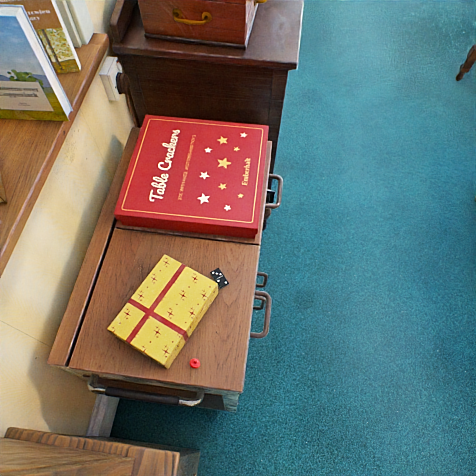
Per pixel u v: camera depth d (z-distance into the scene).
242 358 0.799
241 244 0.927
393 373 1.497
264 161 0.976
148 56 1.027
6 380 0.770
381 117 2.160
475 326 1.590
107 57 1.036
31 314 0.830
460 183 1.943
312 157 2.016
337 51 2.435
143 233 0.939
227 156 0.982
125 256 0.909
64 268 0.949
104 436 1.330
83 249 1.040
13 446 0.583
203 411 1.426
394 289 1.665
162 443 1.374
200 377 0.780
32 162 0.729
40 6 0.723
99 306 0.849
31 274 0.812
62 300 0.959
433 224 1.825
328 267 1.712
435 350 1.541
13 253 0.743
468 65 2.206
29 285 0.809
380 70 2.352
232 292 0.868
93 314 0.841
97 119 1.028
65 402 1.046
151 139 1.007
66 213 0.926
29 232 0.786
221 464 1.345
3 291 0.727
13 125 0.774
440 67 2.371
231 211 0.902
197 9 0.924
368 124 2.134
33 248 0.807
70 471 0.435
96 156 1.049
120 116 1.180
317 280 1.682
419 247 1.765
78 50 0.888
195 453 1.114
